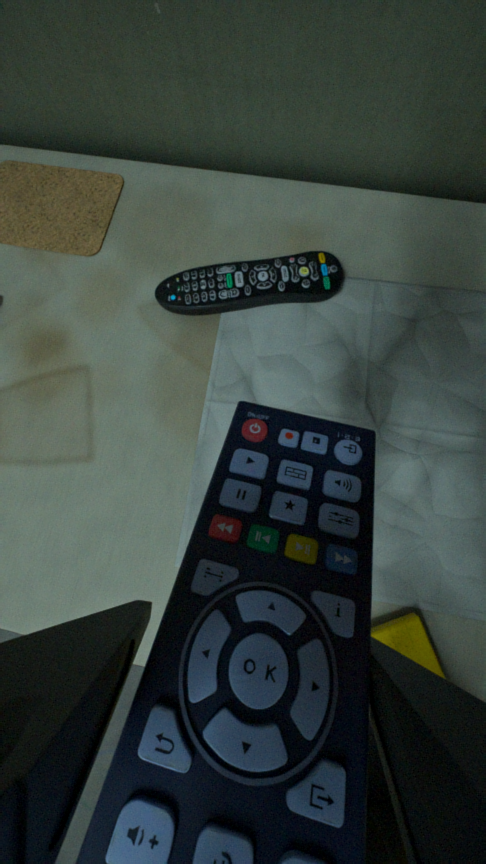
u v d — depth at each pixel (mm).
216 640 69
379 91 322
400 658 74
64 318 386
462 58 288
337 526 84
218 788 57
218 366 362
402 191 415
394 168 390
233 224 404
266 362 361
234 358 363
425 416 339
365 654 70
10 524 335
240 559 79
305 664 67
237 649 68
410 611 301
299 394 351
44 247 406
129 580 318
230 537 81
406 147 365
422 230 389
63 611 315
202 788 57
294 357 360
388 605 303
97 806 55
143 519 330
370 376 352
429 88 313
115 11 305
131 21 310
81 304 389
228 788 57
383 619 300
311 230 397
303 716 63
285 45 304
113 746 971
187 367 365
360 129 358
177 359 367
